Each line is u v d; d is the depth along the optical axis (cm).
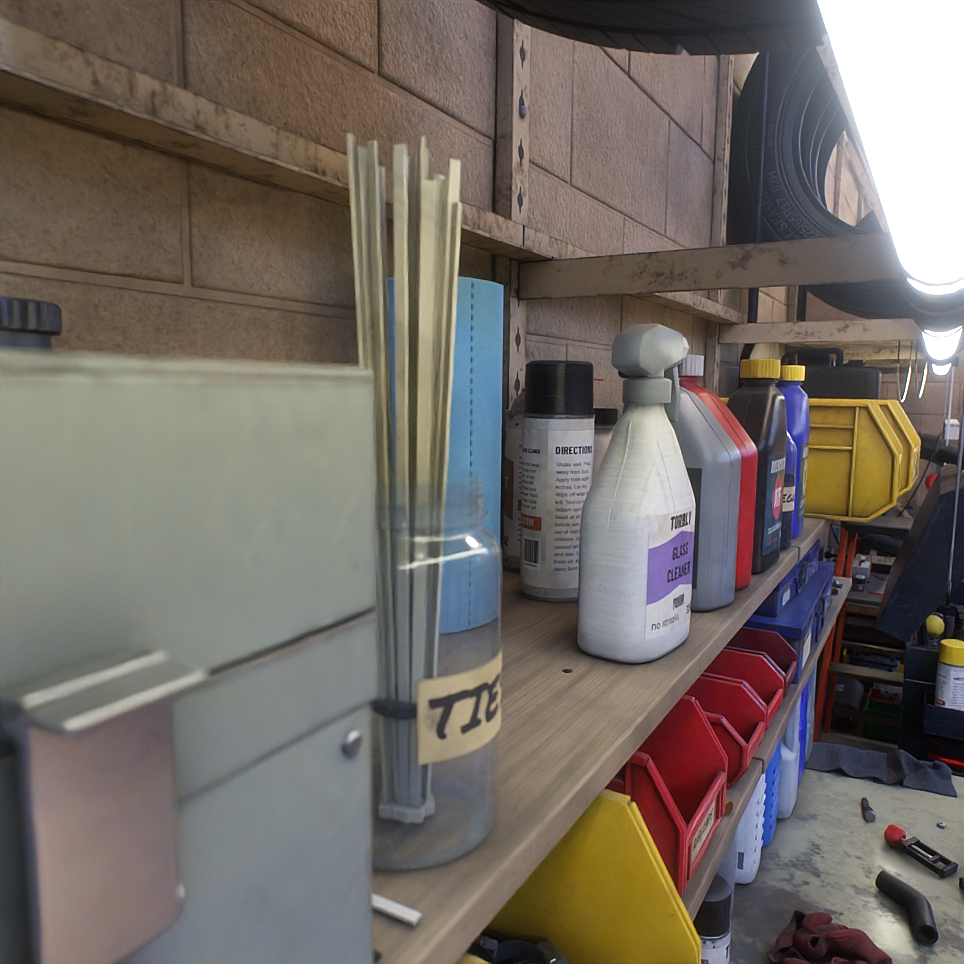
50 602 12.8
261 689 17.1
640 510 53.6
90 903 12.8
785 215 162.2
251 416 16.3
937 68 15.4
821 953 107.8
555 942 47.2
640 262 79.3
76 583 13.2
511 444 80.8
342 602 19.3
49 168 43.3
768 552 82.9
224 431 15.7
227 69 53.2
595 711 47.0
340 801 19.8
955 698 185.8
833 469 118.2
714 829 67.1
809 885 128.3
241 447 16.1
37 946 12.2
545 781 38.6
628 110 117.3
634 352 53.8
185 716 15.4
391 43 68.1
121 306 47.7
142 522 14.2
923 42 14.3
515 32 82.1
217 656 16.0
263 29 55.7
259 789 17.3
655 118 127.8
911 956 112.4
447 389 31.8
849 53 16.5
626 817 43.8
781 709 98.9
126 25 46.6
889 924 119.1
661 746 72.2
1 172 41.2
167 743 13.9
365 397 19.5
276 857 17.9
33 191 42.7
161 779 13.9
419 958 26.6
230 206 54.3
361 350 31.1
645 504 53.7
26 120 42.1
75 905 12.6
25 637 12.5
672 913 42.9
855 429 115.5
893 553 390.9
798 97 160.5
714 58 154.8
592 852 45.2
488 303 60.0
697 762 70.6
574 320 105.8
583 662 55.4
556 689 50.4
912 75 15.9
